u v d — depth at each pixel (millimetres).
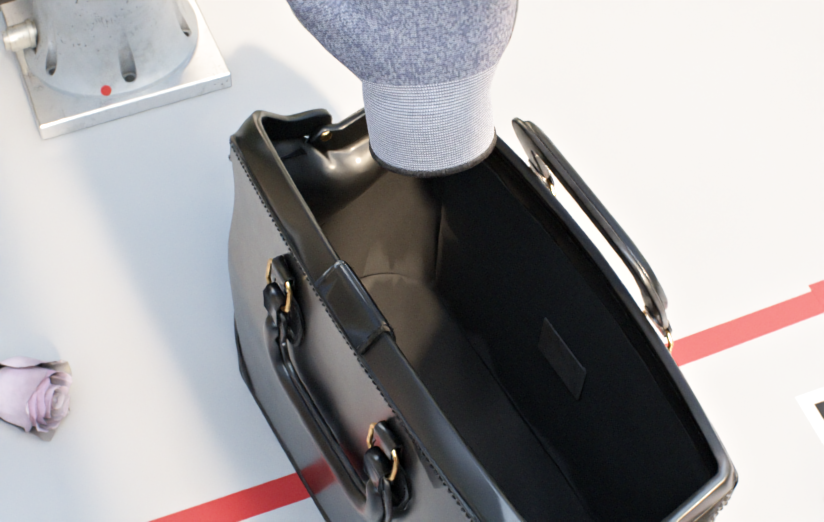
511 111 1326
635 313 894
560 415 1065
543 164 957
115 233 1225
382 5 713
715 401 1141
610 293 928
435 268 1176
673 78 1360
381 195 1125
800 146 1313
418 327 1168
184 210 1243
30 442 1097
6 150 1280
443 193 1105
